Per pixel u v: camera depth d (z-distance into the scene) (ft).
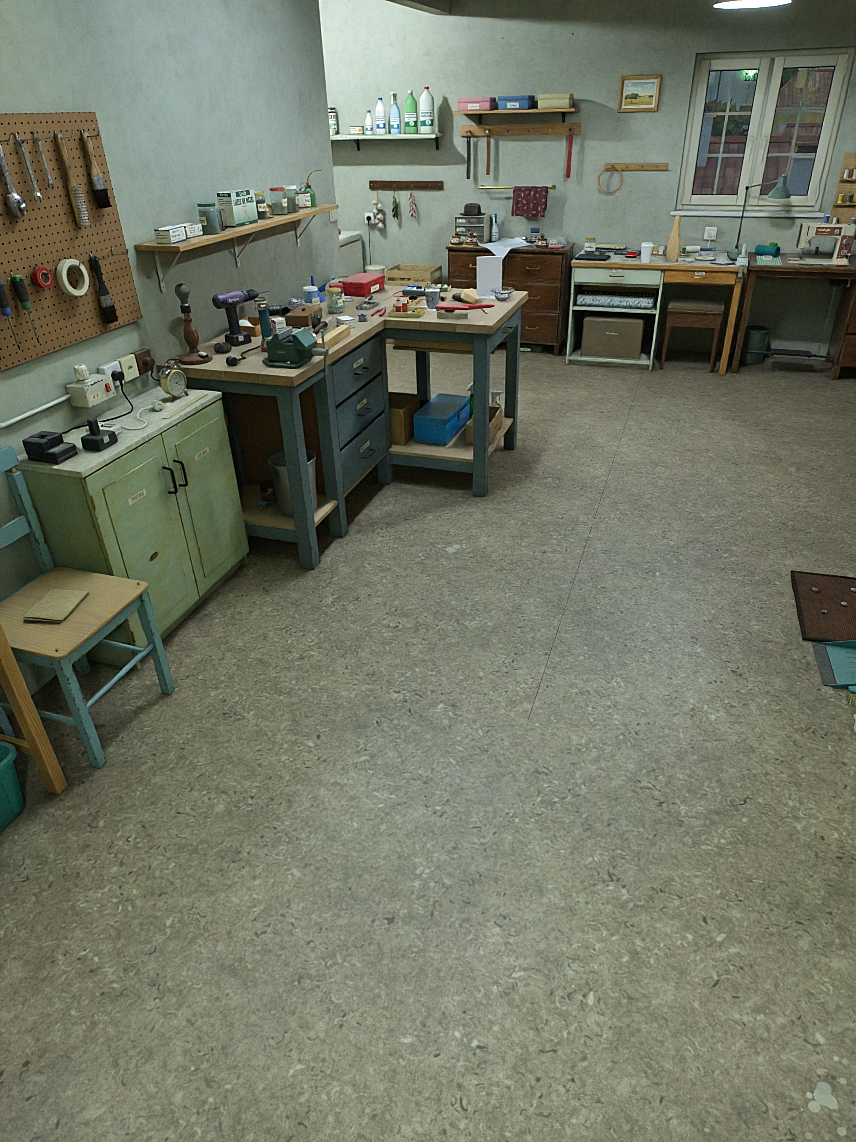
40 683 8.701
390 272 20.139
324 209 12.032
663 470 13.451
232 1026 5.431
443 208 19.943
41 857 6.712
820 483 12.848
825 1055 5.175
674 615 9.647
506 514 12.142
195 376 9.636
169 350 9.962
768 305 18.663
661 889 6.295
